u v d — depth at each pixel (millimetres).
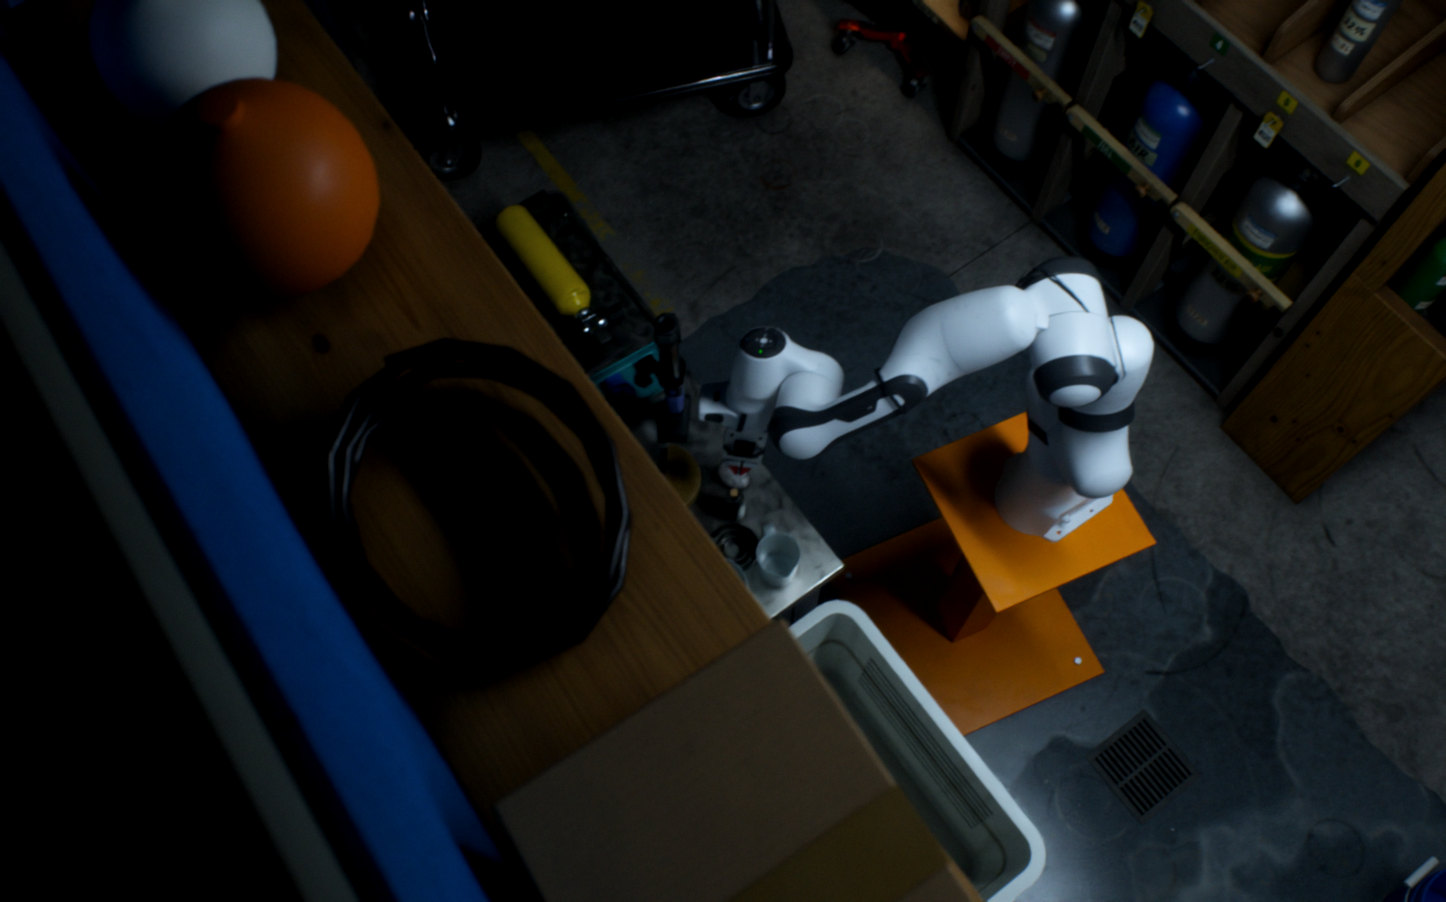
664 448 2219
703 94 3704
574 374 943
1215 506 3086
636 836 643
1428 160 2212
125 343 662
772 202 3530
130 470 539
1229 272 2895
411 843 544
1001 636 2950
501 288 979
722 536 2123
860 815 643
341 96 1067
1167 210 2900
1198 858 2734
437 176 3564
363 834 468
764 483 2182
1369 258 2409
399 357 884
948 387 3253
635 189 3567
